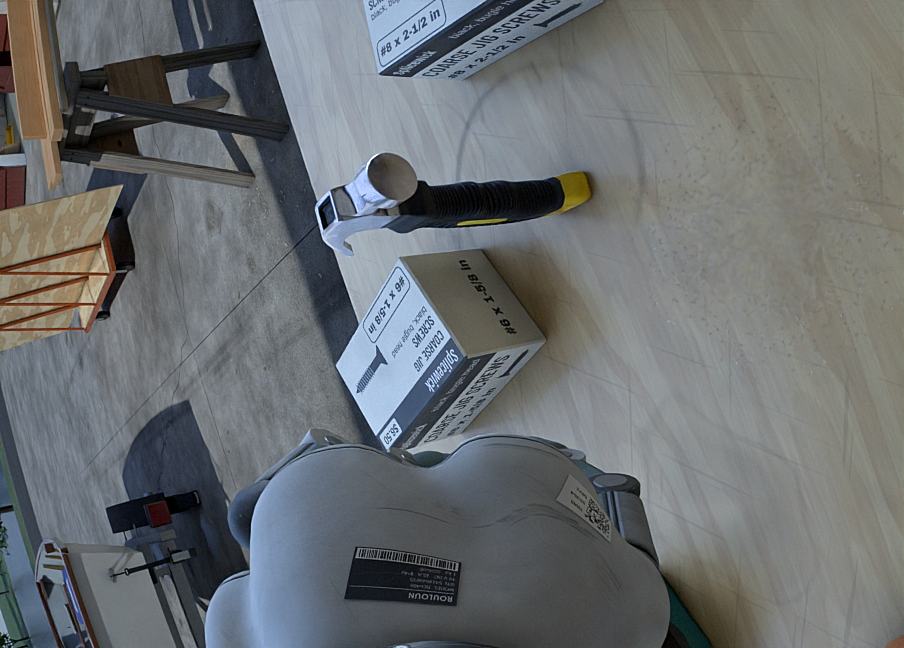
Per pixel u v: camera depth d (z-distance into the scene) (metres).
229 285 3.110
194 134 3.181
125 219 4.304
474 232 0.489
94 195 3.511
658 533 0.409
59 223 3.616
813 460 0.328
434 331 0.433
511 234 0.462
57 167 2.232
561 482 0.147
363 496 0.141
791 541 0.342
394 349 0.469
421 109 0.510
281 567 0.133
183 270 3.563
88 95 2.116
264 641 0.133
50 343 7.715
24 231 3.492
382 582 0.124
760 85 0.317
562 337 0.444
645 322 0.394
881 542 0.305
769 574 0.354
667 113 0.359
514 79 0.436
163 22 3.341
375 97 0.551
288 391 2.818
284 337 2.762
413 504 0.140
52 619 4.752
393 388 0.478
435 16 0.384
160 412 4.367
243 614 0.149
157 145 3.620
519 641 0.118
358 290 0.615
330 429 2.599
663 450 0.398
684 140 0.354
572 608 0.126
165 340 4.007
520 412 0.484
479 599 0.122
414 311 0.445
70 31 5.030
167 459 4.451
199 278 3.395
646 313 0.392
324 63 0.600
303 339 2.639
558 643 0.120
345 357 0.520
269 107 2.565
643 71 0.364
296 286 2.613
